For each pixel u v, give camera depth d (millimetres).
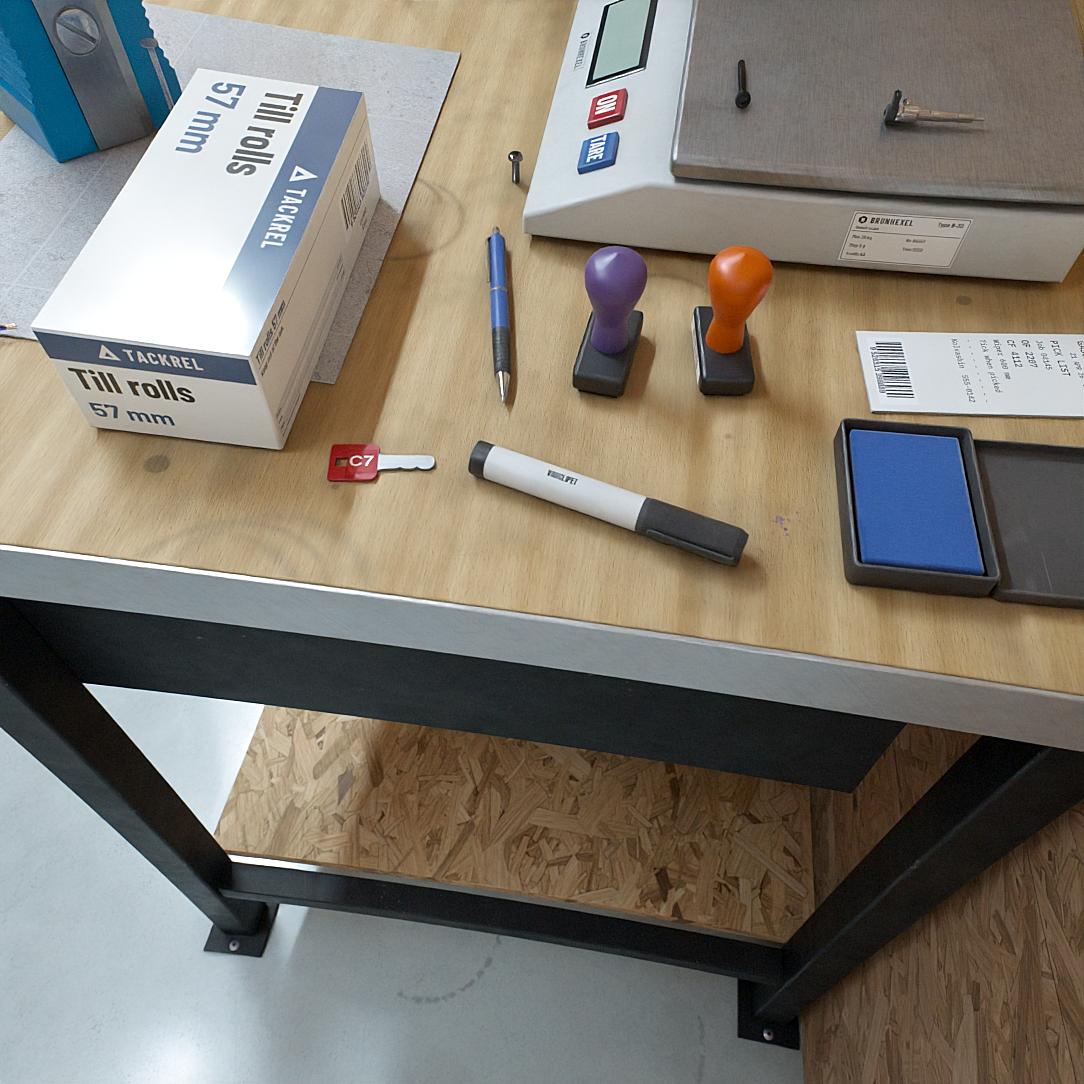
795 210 506
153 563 408
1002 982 644
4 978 1143
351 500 430
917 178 487
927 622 401
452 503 431
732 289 438
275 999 1129
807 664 391
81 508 423
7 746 1305
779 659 391
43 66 532
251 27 667
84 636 637
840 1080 966
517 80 649
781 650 390
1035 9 579
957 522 415
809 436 463
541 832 1037
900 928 760
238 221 448
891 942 854
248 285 422
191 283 421
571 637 402
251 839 1027
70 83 544
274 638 603
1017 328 513
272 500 429
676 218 519
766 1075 1100
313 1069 1090
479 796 1059
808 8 582
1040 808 542
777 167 491
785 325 512
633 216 522
